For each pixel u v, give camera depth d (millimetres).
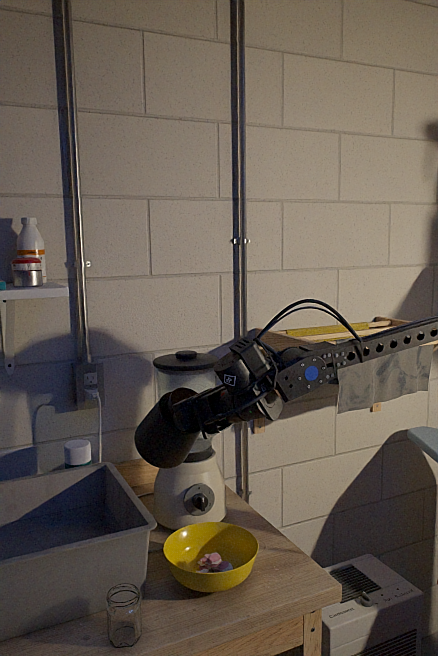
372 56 1678
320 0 1577
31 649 905
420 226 1851
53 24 1285
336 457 1825
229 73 1487
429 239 1876
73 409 1424
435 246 1892
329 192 1676
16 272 1180
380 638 1567
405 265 1845
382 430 1898
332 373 885
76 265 1366
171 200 1464
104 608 994
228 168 1522
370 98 1695
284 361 893
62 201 1345
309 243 1669
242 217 1529
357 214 1732
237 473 1666
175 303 1507
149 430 971
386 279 1817
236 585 1023
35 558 903
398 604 1582
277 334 1513
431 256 1890
